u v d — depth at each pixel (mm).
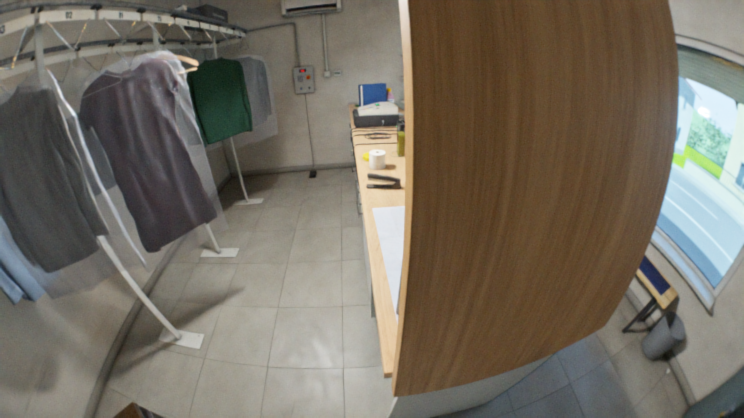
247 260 1966
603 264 262
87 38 730
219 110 1650
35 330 415
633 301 1091
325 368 1193
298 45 2565
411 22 147
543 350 342
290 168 3484
